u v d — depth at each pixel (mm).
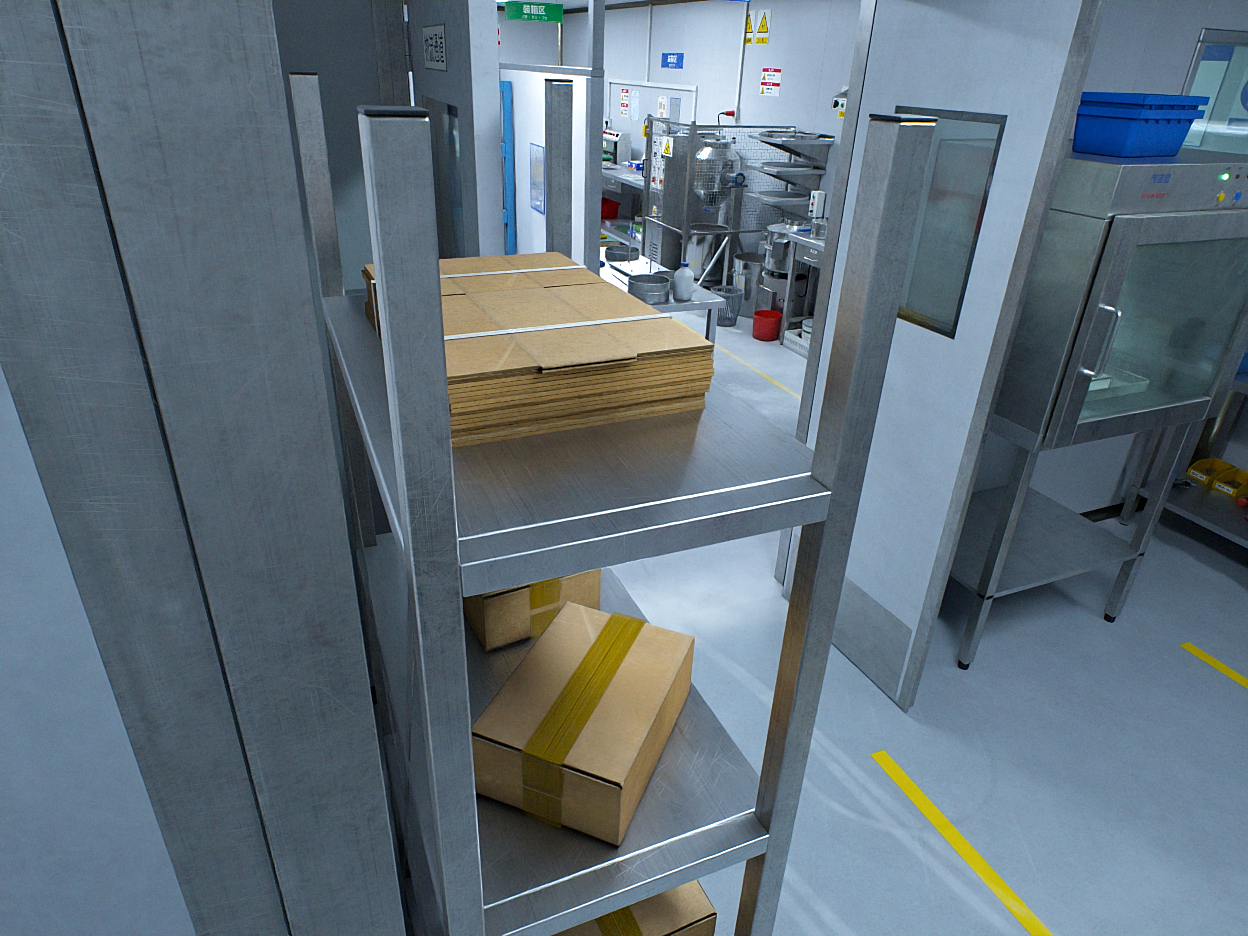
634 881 843
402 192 448
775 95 6486
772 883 949
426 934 1193
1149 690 2664
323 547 363
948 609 3026
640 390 808
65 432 311
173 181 279
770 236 5863
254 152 285
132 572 346
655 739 942
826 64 5868
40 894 693
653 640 1041
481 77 1240
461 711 635
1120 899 1980
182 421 315
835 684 2635
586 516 643
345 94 1760
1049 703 2591
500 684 1100
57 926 715
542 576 607
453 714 633
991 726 2490
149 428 323
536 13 8054
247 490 338
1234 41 2737
